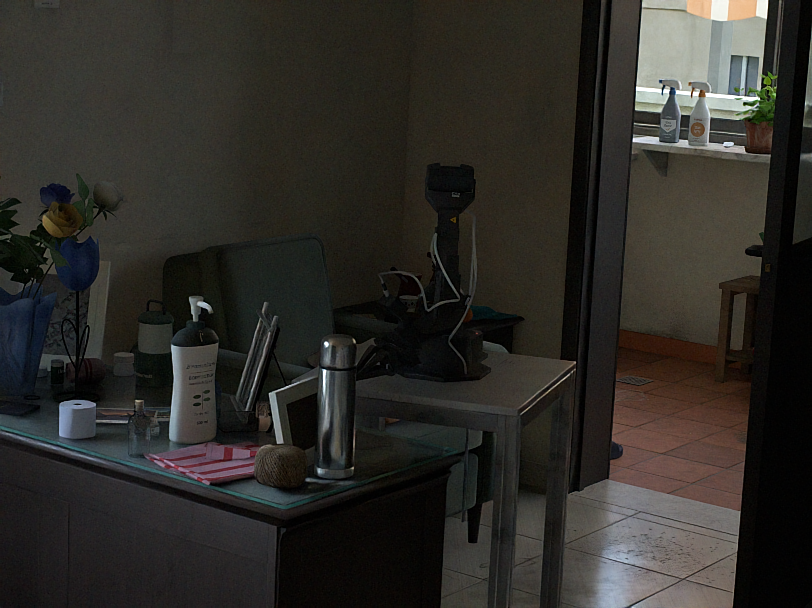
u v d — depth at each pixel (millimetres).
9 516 3377
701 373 7626
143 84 4985
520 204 5758
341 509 3071
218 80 5224
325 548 3069
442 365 3725
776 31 7491
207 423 3307
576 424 5756
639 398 7128
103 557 3232
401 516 3237
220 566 3055
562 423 3936
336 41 5628
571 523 5484
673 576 5050
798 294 4384
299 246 5237
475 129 5827
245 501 2998
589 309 5701
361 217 5865
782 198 4170
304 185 5608
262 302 5063
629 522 5522
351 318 5414
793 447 4539
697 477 6049
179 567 3116
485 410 3521
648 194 7905
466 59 5814
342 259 5818
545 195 5696
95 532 3236
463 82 5833
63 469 3266
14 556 3383
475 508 5223
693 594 4911
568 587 4918
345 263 5834
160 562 3143
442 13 5849
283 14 5409
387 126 5904
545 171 5685
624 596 4869
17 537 3370
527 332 5803
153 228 5101
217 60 5208
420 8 5900
